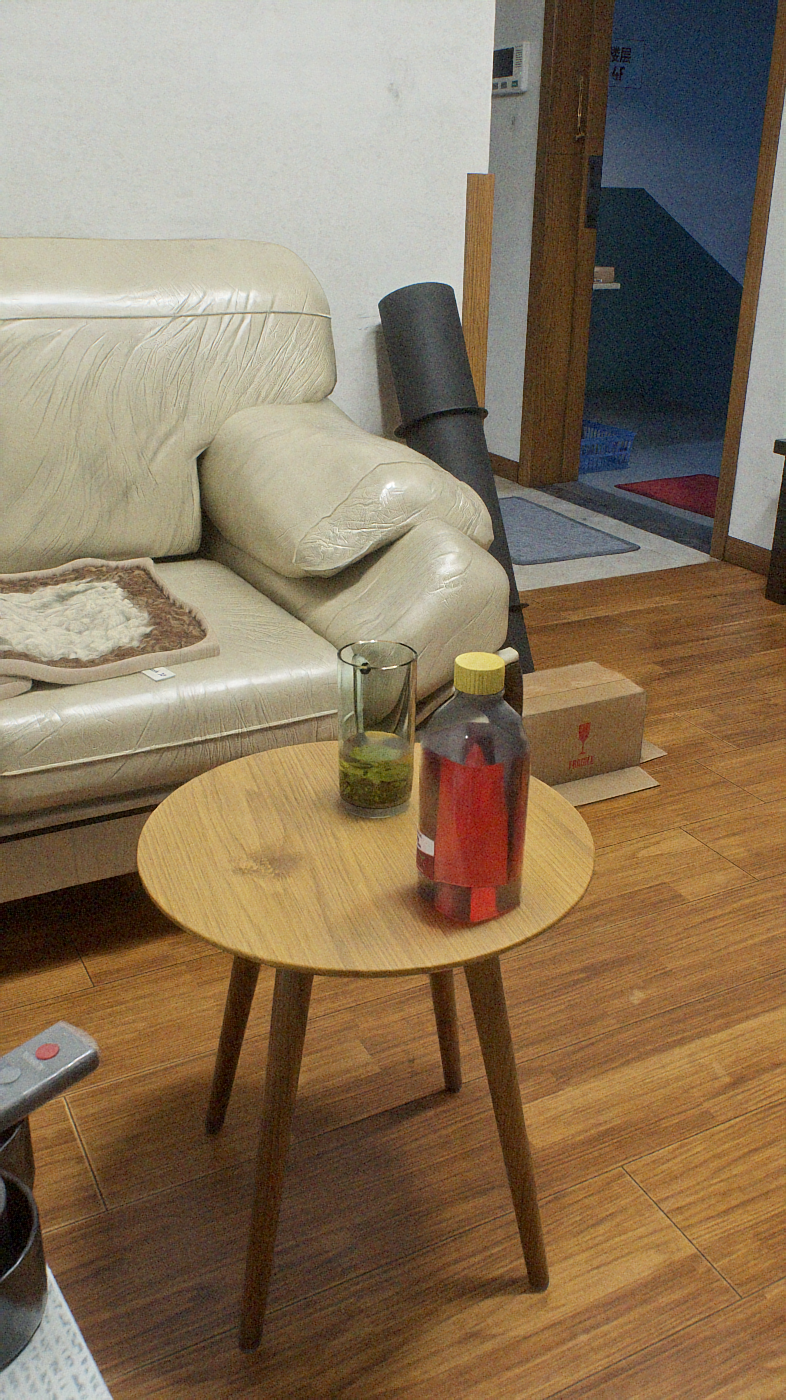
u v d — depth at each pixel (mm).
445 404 2343
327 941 945
